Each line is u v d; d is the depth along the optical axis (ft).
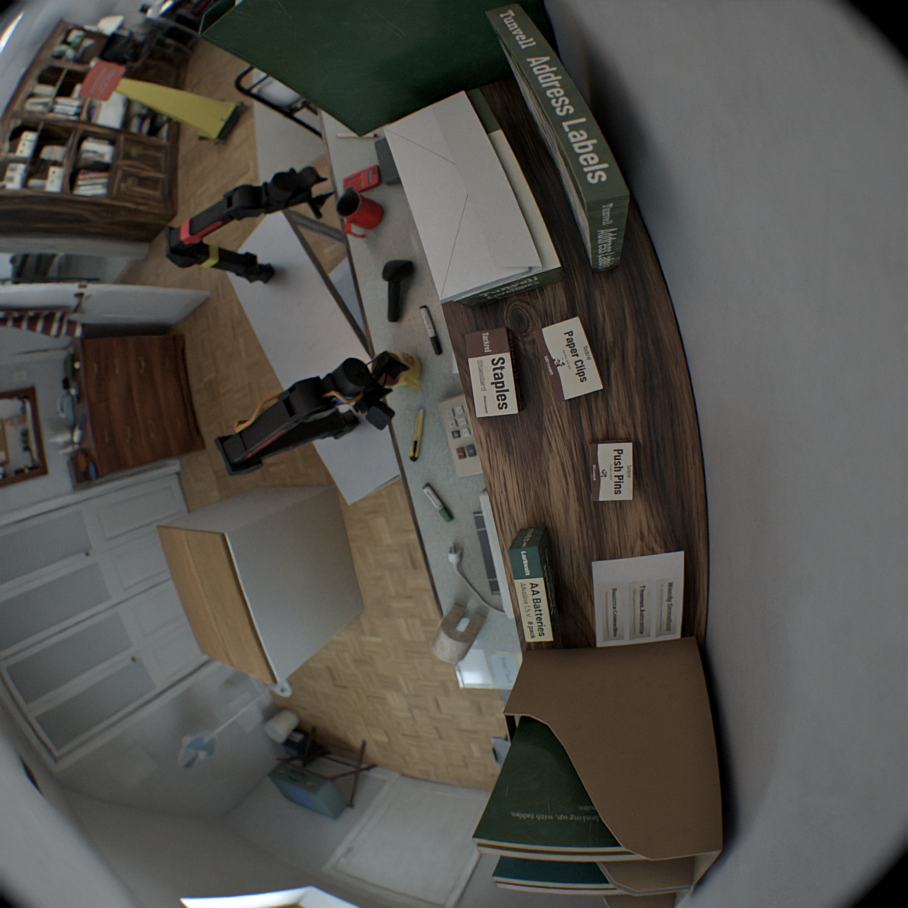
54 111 3.417
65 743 4.102
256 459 2.762
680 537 1.251
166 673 7.275
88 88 2.909
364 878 4.886
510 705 1.257
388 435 3.642
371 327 3.295
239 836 5.815
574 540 1.417
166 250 2.431
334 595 6.537
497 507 1.513
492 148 1.027
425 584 6.617
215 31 0.534
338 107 1.143
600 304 1.217
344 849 5.764
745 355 0.621
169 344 7.601
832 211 0.200
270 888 3.725
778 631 0.538
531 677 1.389
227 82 6.270
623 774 0.788
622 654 1.347
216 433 8.052
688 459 1.197
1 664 3.525
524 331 1.341
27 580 4.772
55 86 3.105
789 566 0.510
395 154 1.154
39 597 4.941
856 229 0.173
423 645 6.935
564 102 0.589
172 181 7.274
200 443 8.172
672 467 1.225
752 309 0.524
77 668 5.248
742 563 0.815
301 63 0.829
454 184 1.108
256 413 2.352
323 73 0.916
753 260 0.451
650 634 1.351
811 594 0.410
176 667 7.581
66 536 5.950
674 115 0.459
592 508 1.368
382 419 2.622
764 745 0.478
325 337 3.707
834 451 0.339
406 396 3.295
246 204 2.280
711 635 1.169
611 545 1.363
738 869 0.310
